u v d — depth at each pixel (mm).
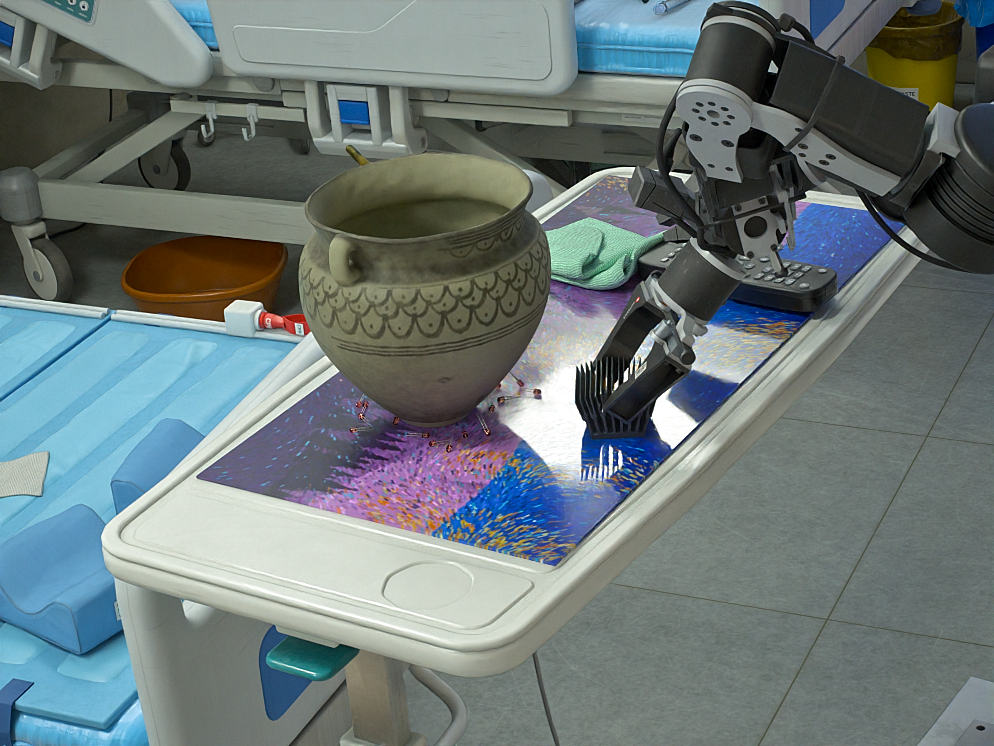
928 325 4084
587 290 2100
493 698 3107
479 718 3066
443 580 1650
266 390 2069
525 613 1591
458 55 3620
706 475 1777
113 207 4382
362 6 3659
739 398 1874
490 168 1875
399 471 1803
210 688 2012
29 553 2245
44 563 2246
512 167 1855
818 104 1562
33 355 2833
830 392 3872
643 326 1868
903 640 3150
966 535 3395
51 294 4495
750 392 1885
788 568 3353
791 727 2983
